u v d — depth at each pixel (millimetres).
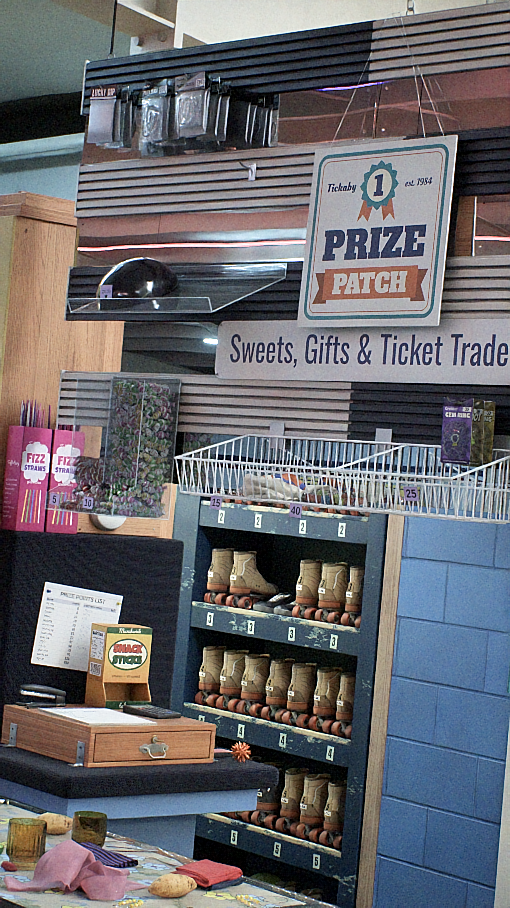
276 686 7055
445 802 6326
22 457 5493
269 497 4570
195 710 7341
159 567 5824
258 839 7013
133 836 5276
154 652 5826
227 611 7241
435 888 6332
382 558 6631
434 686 6401
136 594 5772
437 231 4509
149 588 5803
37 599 5540
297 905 4088
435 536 6448
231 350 5019
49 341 5646
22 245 5570
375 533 6661
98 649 5538
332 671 6894
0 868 4145
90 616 5663
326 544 7424
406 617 6523
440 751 6360
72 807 4972
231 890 4121
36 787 5019
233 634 7547
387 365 4634
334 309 4714
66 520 5607
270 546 7651
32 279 5598
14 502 5500
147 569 5794
